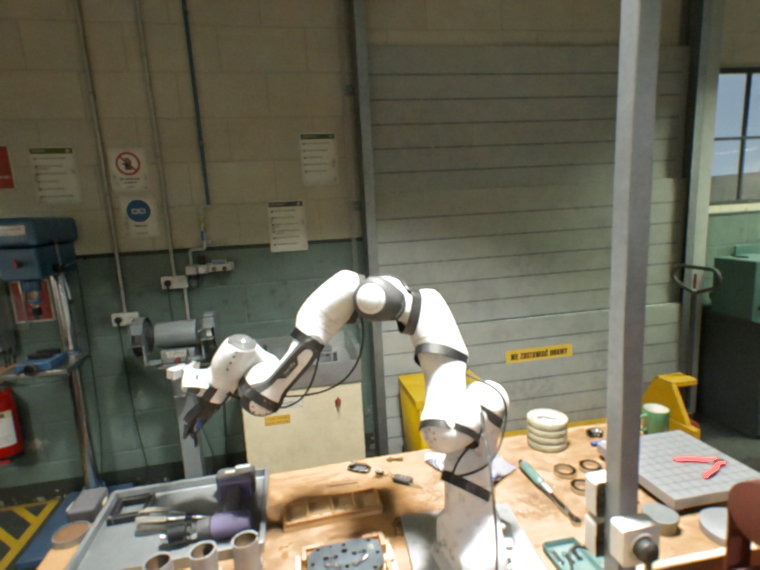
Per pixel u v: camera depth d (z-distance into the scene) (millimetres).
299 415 2458
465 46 2944
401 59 2880
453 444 960
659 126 3291
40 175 2649
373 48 2838
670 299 3475
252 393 1118
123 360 2892
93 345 2846
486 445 937
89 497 1343
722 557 985
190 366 1274
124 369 2902
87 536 1209
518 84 3048
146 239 2808
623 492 854
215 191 2840
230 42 2729
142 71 2666
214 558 1041
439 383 1019
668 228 3376
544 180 3189
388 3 2864
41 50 2560
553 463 1470
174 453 3045
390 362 3070
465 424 975
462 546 1015
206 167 2809
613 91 3184
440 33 2952
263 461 2459
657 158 3328
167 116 2726
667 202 3340
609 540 894
